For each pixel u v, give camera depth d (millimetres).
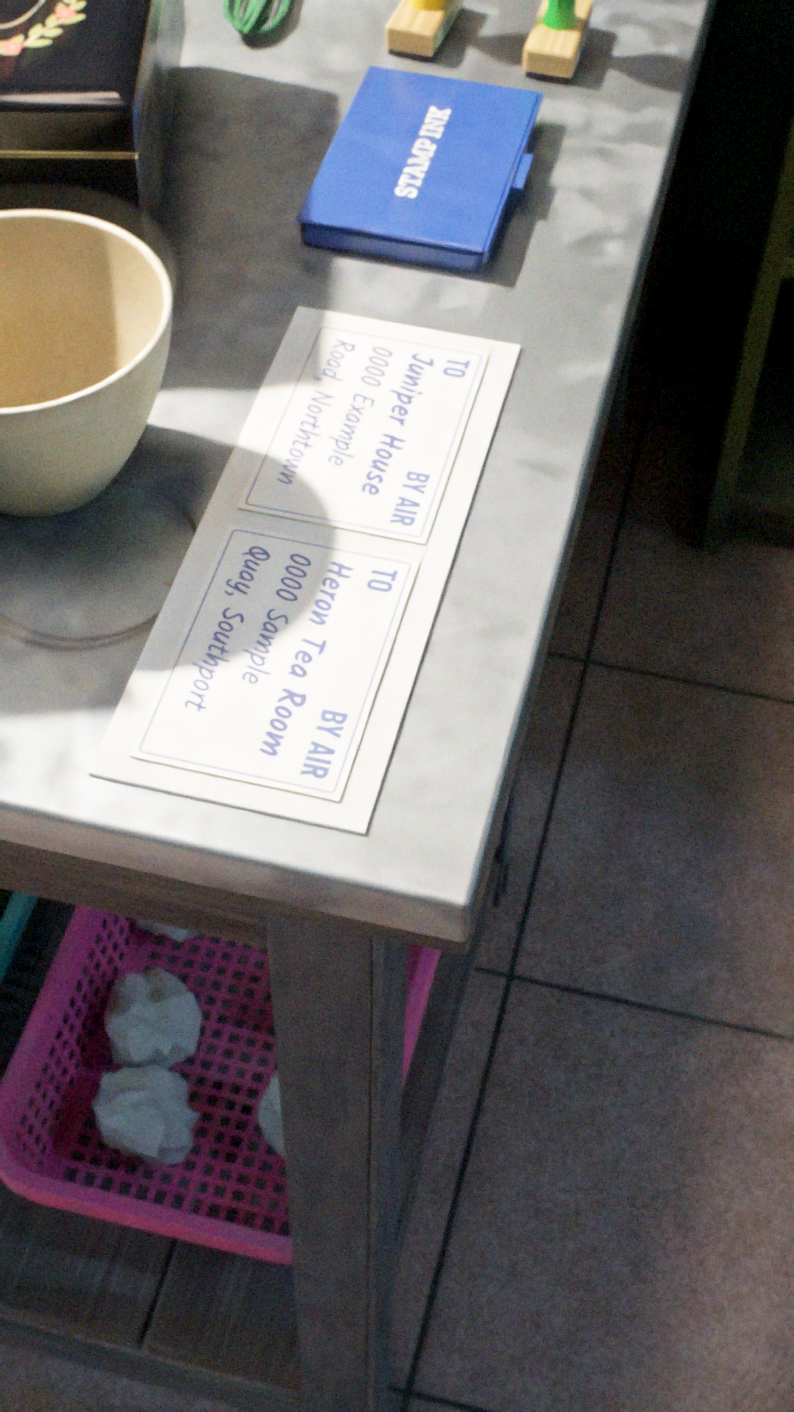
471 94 737
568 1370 1231
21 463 549
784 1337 1248
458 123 724
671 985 1423
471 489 609
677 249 1872
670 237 1830
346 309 669
